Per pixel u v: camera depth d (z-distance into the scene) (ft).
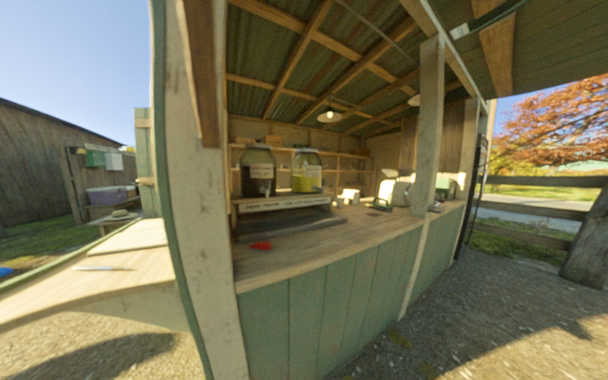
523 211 4.351
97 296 0.688
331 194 2.561
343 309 1.692
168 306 0.976
